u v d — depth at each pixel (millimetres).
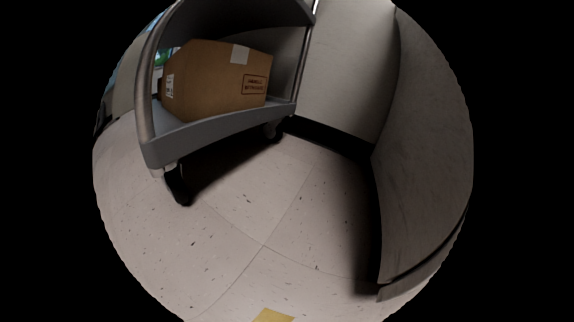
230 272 132
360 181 403
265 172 357
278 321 66
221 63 186
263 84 319
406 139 207
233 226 206
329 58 402
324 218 258
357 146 508
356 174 437
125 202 119
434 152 99
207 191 256
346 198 322
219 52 167
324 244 204
